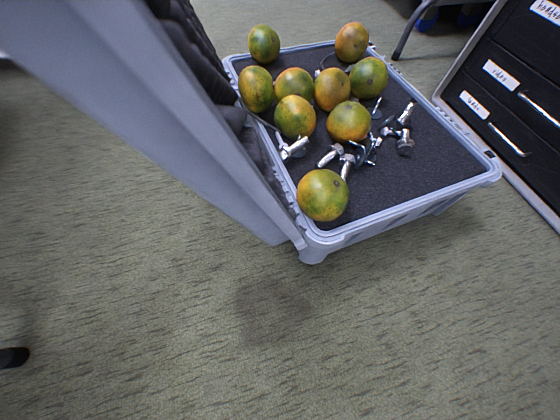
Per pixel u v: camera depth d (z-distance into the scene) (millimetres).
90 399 368
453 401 392
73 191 551
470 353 429
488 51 634
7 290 438
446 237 545
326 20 1064
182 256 489
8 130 634
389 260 509
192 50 101
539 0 522
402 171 436
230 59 578
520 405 394
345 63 610
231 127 142
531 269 517
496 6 582
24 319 417
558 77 521
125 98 96
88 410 361
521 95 565
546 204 594
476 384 405
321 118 498
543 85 546
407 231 547
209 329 425
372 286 479
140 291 450
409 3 1212
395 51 899
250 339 420
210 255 493
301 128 406
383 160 448
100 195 550
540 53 539
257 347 415
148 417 361
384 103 535
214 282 466
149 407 367
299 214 371
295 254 504
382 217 377
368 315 451
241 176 146
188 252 494
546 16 517
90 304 434
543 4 518
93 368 387
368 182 419
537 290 494
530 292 491
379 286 480
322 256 446
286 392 386
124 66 86
